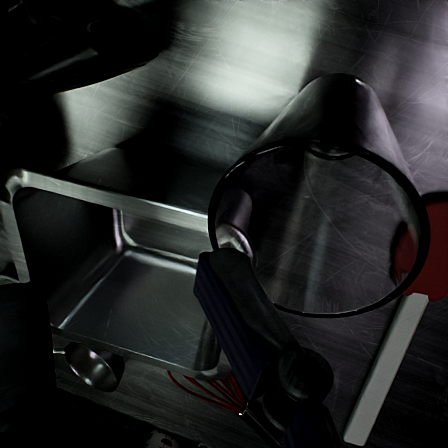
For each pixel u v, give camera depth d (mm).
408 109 271
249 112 300
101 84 318
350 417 462
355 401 456
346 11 249
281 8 257
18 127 361
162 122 323
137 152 344
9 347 78
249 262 108
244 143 315
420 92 264
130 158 318
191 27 277
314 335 414
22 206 281
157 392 551
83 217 352
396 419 455
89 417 2046
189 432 590
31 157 377
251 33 270
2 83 257
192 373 329
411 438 467
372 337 395
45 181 253
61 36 232
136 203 245
